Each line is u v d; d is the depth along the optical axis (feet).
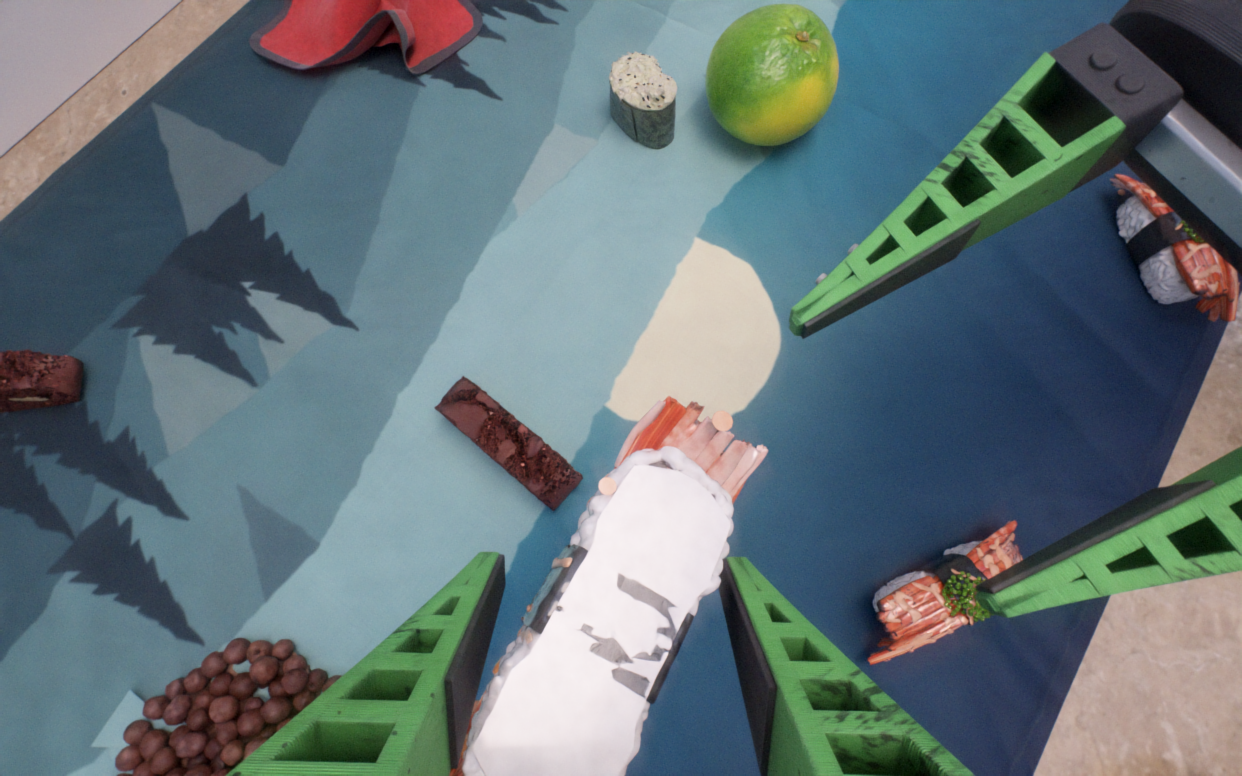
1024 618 0.935
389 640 0.285
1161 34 0.368
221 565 1.020
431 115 1.304
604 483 0.348
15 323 1.189
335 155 1.282
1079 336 1.075
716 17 1.353
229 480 1.066
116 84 1.380
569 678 0.309
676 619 0.327
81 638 0.993
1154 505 0.319
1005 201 0.370
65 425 1.115
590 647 0.316
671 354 1.102
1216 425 1.017
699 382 1.082
